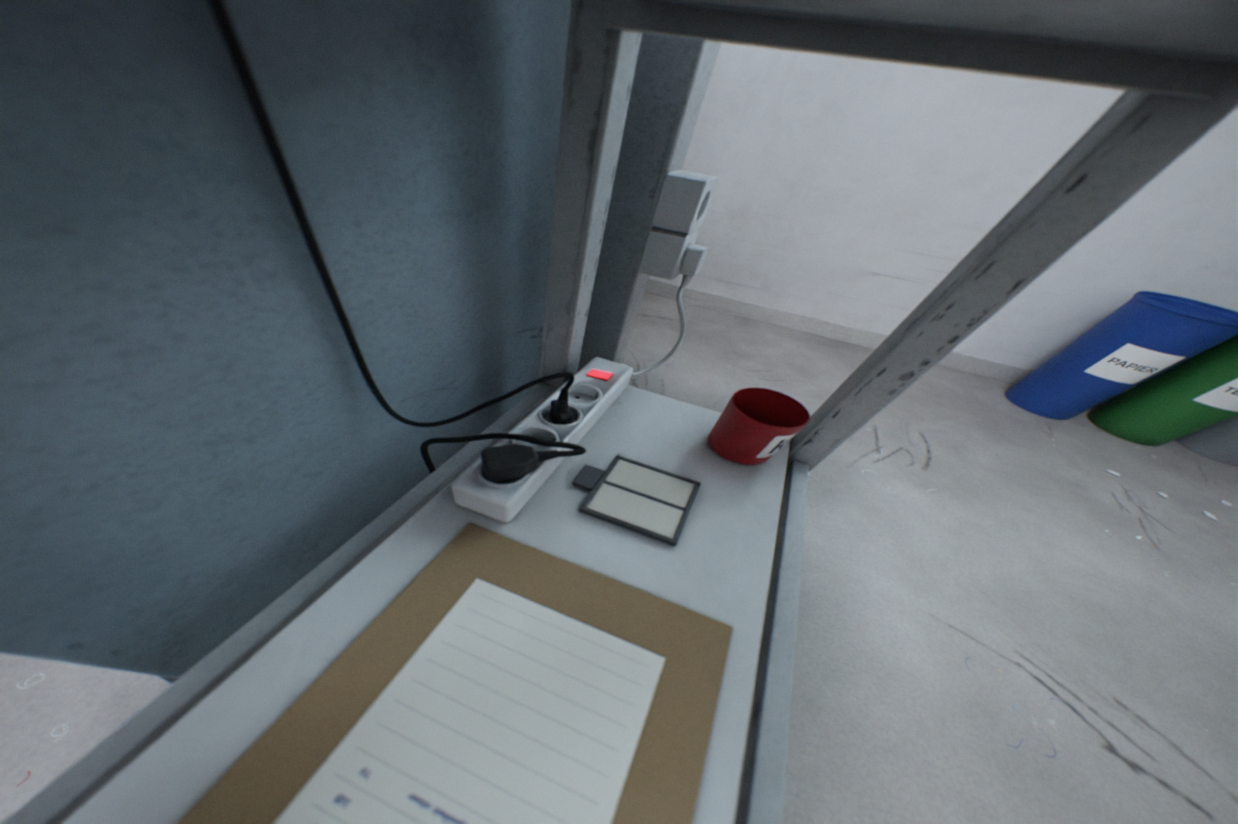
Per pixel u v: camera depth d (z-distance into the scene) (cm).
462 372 47.3
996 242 28.4
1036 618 64.1
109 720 40.8
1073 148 25.5
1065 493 91.0
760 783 24.5
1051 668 57.8
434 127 28.3
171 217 18.6
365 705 23.4
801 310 144.3
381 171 26.4
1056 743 50.2
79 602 23.2
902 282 126.6
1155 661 60.8
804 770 44.8
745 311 150.9
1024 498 87.7
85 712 41.1
